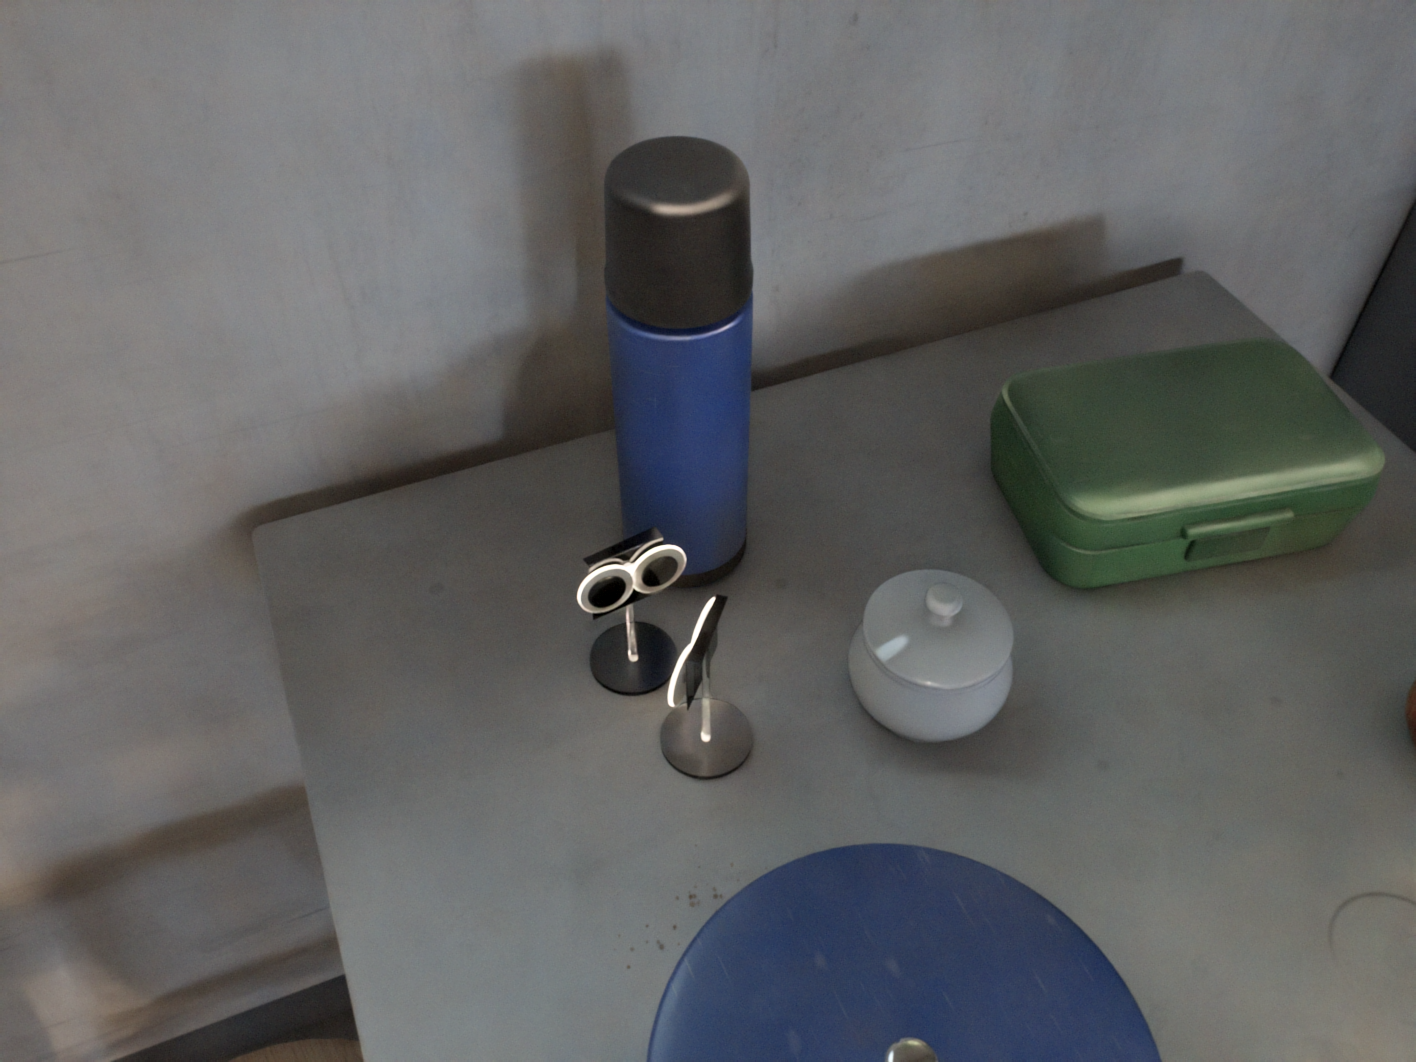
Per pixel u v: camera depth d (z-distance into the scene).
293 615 0.729
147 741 0.905
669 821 0.638
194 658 0.866
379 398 0.774
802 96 0.742
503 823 0.636
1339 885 0.616
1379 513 0.792
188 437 0.738
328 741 0.669
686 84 0.706
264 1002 1.231
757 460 0.821
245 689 0.908
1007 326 0.921
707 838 0.631
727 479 0.687
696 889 0.612
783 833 0.634
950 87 0.781
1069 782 0.655
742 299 0.606
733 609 0.734
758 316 0.852
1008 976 0.493
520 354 0.793
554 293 0.771
